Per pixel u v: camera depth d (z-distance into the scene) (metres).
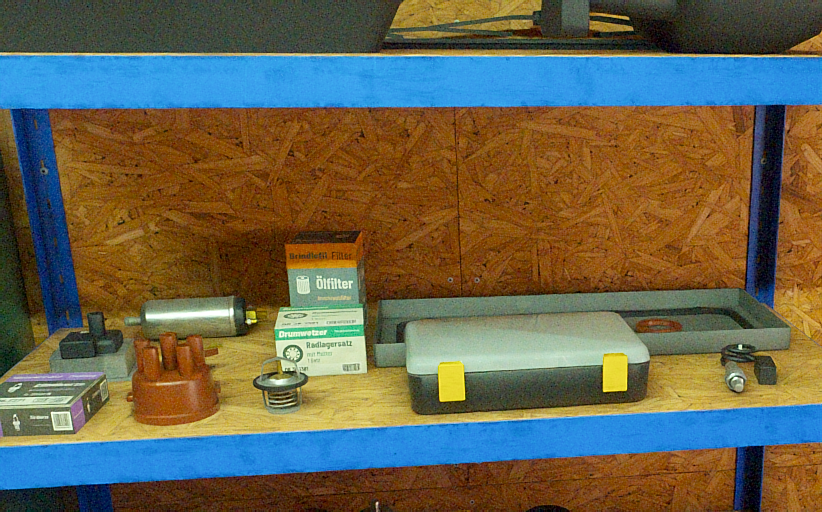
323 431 1.052
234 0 0.950
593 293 1.481
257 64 0.930
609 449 1.110
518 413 1.098
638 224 1.492
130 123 1.339
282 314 1.243
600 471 1.610
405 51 1.108
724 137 1.471
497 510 1.603
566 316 1.439
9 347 1.320
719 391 1.169
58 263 1.378
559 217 1.470
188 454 1.037
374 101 0.957
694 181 1.485
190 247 1.401
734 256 1.531
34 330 1.403
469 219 1.450
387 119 1.389
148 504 1.509
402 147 1.404
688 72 0.995
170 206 1.380
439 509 1.587
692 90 1.001
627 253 1.503
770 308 1.524
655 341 1.289
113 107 0.923
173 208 1.382
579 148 1.443
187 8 0.947
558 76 0.976
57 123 1.325
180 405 1.058
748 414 1.124
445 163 1.420
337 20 0.978
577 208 1.470
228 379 1.199
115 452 1.024
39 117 1.317
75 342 1.166
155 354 1.047
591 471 1.607
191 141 1.358
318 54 0.941
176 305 1.330
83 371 1.180
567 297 1.476
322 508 1.555
